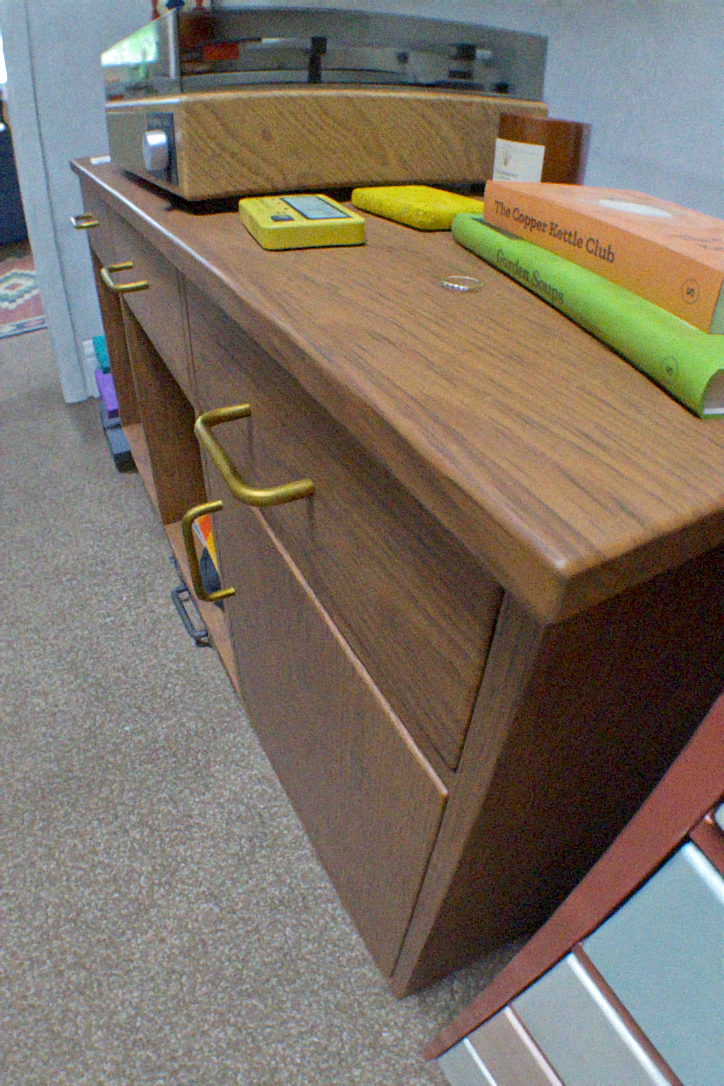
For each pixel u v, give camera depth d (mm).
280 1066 571
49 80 1209
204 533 999
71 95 1257
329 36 889
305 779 548
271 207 372
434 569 216
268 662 533
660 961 176
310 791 545
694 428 189
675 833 159
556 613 146
